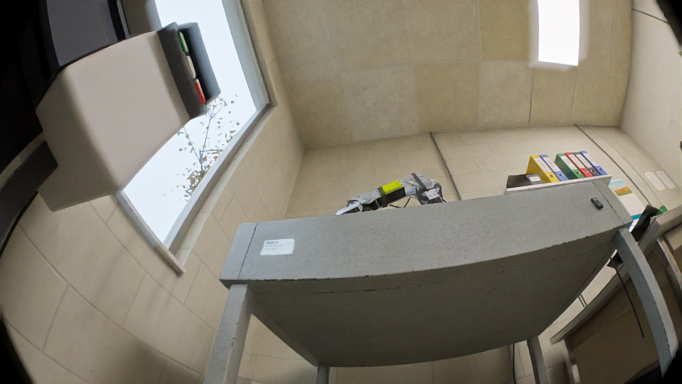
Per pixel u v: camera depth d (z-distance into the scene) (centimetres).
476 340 69.3
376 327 58.2
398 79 202.7
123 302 49.1
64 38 9.5
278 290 47.7
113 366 37.4
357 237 49.8
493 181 168.6
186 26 28.5
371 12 167.2
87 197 20.2
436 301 48.9
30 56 7.9
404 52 187.1
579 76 171.3
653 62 97.2
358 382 91.2
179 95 28.9
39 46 7.8
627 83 154.6
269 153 167.2
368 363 83.7
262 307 54.0
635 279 27.3
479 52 178.7
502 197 49.8
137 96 21.3
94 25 12.8
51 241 29.9
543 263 41.1
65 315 28.8
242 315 42.2
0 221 7.5
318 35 181.0
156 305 61.5
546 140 194.8
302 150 242.4
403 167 200.3
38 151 13.6
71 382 21.6
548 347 78.4
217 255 100.1
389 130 234.4
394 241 47.4
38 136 14.2
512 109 208.8
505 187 161.6
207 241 95.0
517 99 201.5
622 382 38.9
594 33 135.9
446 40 176.7
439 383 83.6
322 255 48.0
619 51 135.6
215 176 116.3
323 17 171.1
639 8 79.2
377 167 206.5
